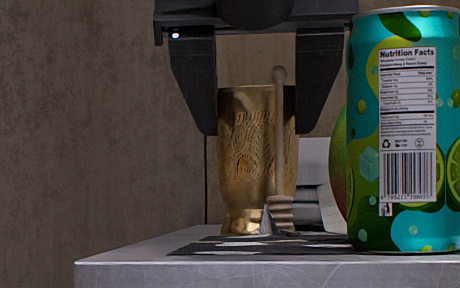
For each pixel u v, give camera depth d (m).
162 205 1.197
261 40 1.166
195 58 0.828
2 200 1.239
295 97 0.838
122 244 1.209
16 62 1.228
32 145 1.228
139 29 1.195
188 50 0.817
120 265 0.598
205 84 0.841
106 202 1.211
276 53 1.163
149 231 1.202
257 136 0.864
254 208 0.875
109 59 1.204
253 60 1.169
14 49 1.228
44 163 1.226
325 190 0.943
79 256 1.221
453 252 0.601
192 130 1.187
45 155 1.225
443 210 0.592
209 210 1.186
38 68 1.223
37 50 1.222
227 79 1.176
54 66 1.219
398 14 0.593
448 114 0.592
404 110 0.590
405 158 0.591
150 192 1.200
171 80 1.190
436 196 0.591
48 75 1.221
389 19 0.596
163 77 1.191
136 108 1.200
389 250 0.601
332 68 0.818
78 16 1.210
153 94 1.195
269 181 0.868
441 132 0.590
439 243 0.595
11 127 1.233
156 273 0.594
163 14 0.816
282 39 1.161
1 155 1.237
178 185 1.192
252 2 0.774
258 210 0.874
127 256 0.636
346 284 0.571
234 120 0.870
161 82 1.192
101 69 1.207
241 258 0.600
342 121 0.711
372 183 0.602
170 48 0.818
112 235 1.211
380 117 0.597
